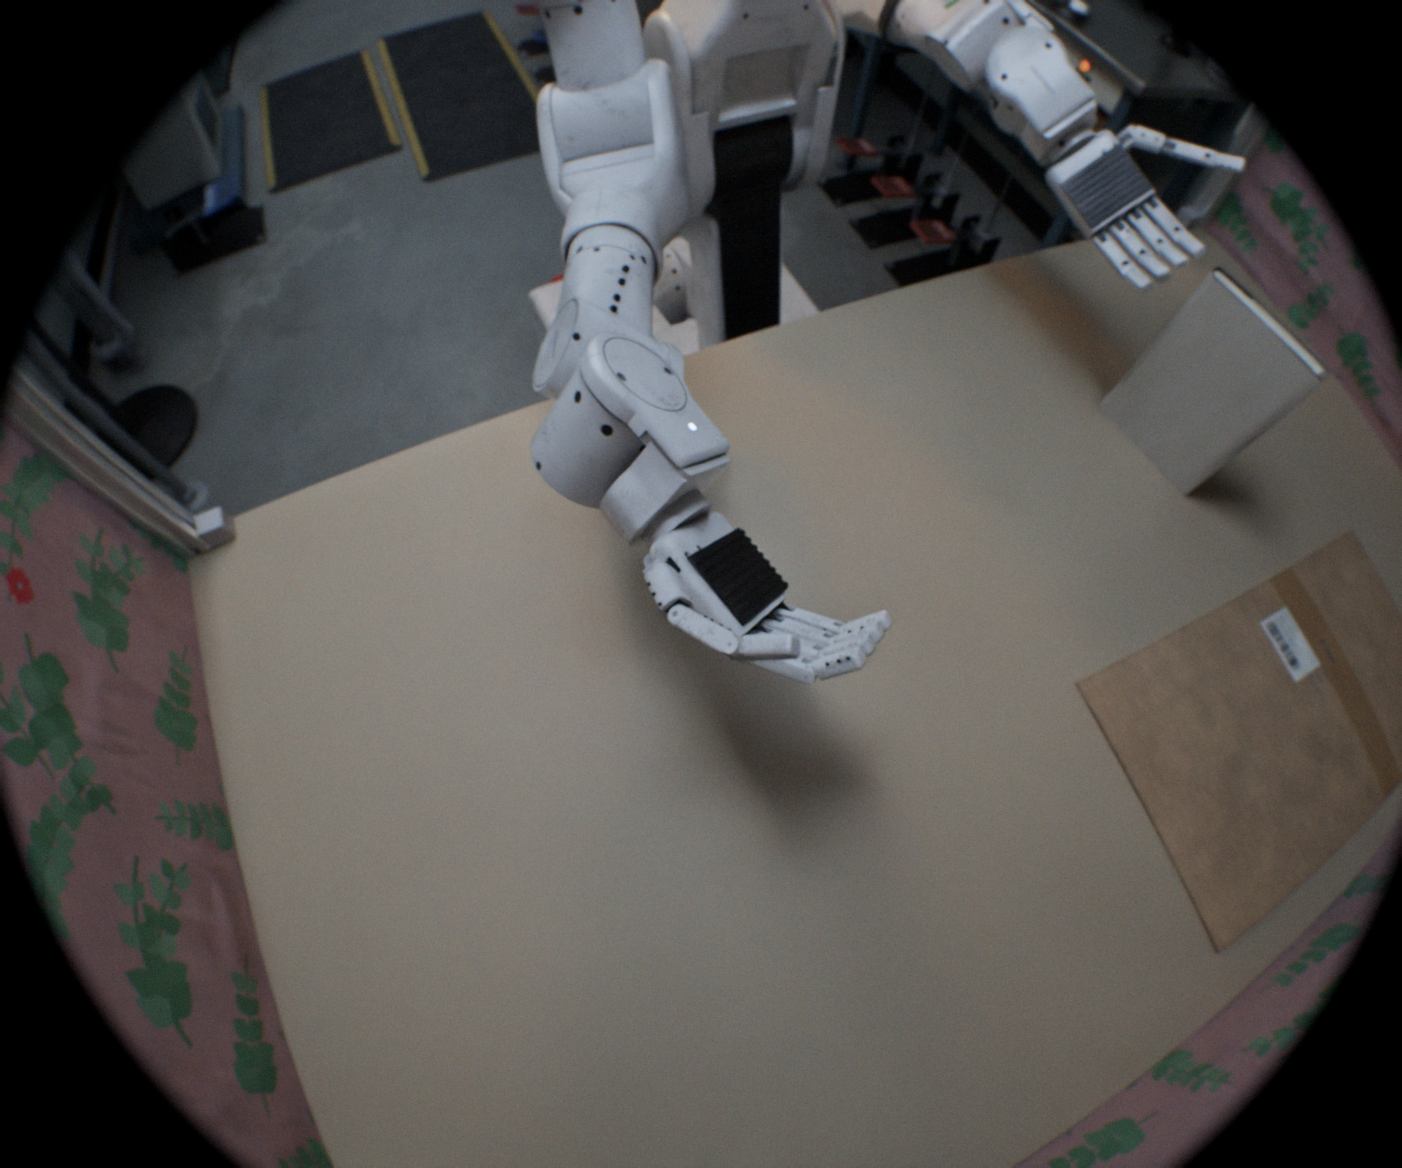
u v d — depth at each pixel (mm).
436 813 551
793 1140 467
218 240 1798
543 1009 497
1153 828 569
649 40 647
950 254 1861
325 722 575
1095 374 774
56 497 444
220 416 1553
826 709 601
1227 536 694
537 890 532
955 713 604
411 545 646
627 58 514
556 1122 465
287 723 573
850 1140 468
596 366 386
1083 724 605
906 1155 464
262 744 564
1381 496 736
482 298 1725
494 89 2113
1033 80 549
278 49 2313
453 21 2330
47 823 329
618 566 647
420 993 496
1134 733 599
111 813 397
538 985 504
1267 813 572
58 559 428
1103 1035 500
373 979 497
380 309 1701
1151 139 554
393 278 1747
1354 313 740
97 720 418
